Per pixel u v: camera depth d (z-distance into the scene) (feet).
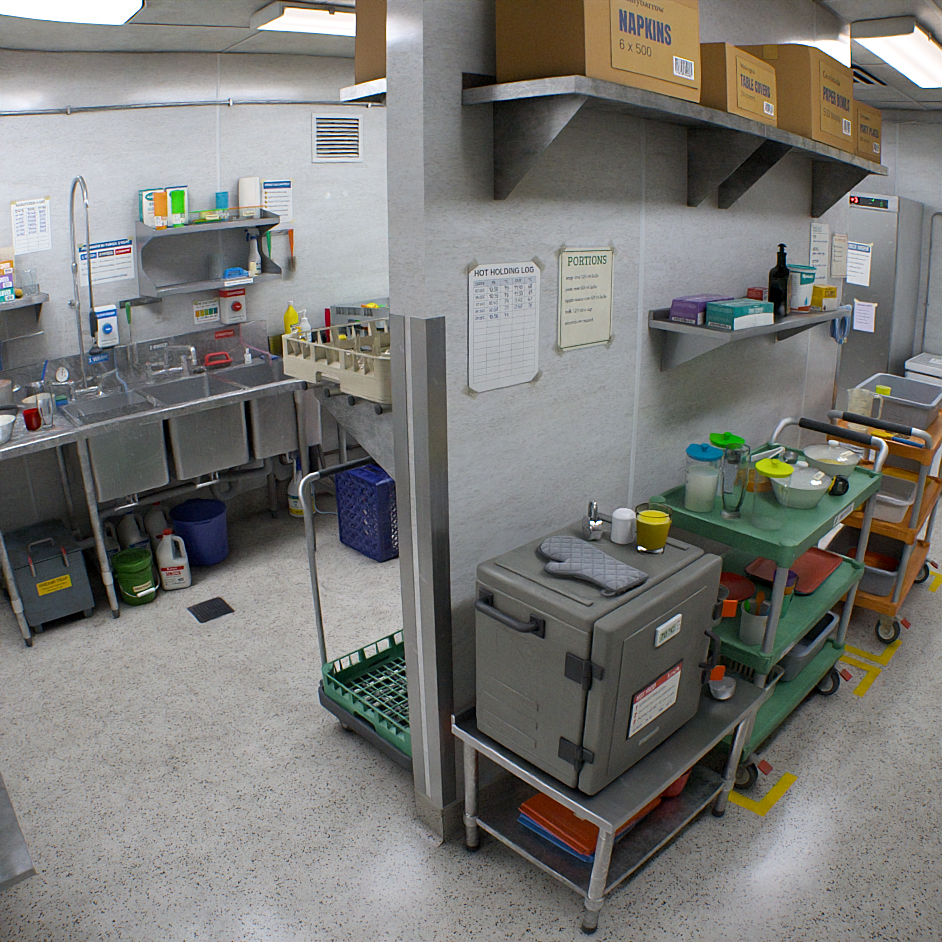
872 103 14.424
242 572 11.971
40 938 5.132
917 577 10.998
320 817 6.929
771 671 7.716
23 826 6.257
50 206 10.097
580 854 5.762
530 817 6.121
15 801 6.569
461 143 4.785
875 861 5.872
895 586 9.121
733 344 7.884
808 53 5.894
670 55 4.495
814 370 9.697
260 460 14.104
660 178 6.332
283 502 14.656
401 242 4.979
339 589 11.503
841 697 8.455
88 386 11.313
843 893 5.577
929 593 10.686
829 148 6.548
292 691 8.993
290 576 11.878
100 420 9.764
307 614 10.779
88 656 9.393
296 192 13.116
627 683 4.892
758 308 6.421
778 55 6.111
